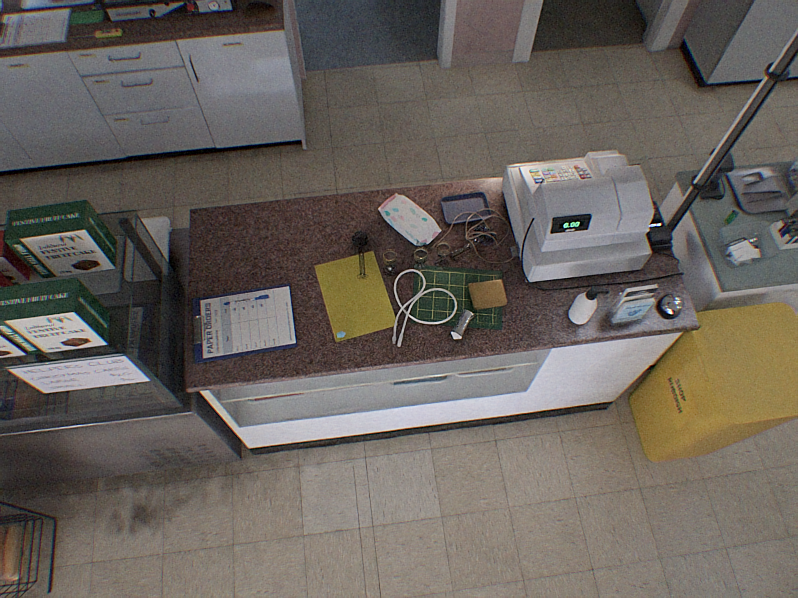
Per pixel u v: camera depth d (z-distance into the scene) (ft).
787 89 12.752
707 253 7.554
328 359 6.578
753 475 9.210
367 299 6.895
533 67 12.915
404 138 12.020
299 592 8.449
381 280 7.003
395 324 6.738
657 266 7.127
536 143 12.002
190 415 6.846
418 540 8.769
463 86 12.649
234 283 6.970
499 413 9.078
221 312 6.790
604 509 8.979
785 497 9.068
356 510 8.942
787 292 7.733
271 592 8.444
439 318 6.793
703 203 7.812
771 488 9.126
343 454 9.300
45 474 8.385
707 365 7.138
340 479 9.136
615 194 6.412
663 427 8.546
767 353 7.168
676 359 7.899
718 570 8.615
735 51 11.659
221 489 9.050
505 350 6.651
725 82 12.675
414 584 8.511
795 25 11.248
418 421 8.878
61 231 5.130
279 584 8.491
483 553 8.699
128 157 11.600
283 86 10.341
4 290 4.879
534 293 6.954
